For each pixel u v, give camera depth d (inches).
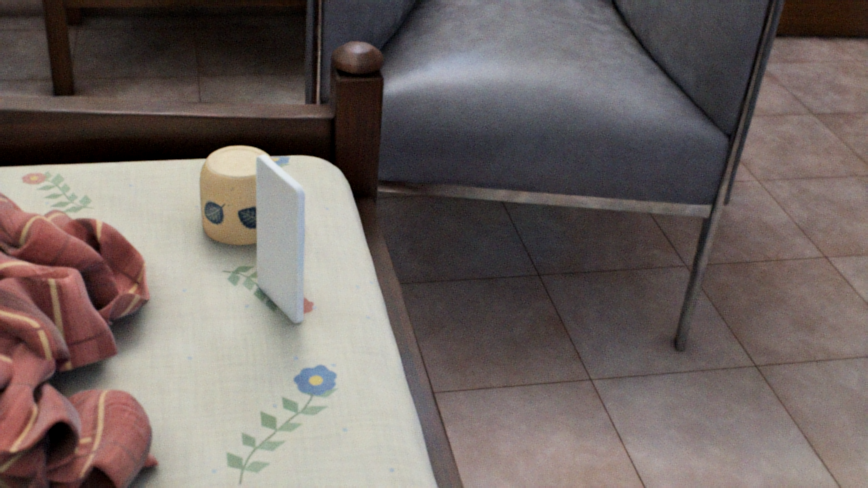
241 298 44.02
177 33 114.66
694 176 67.80
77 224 43.60
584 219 89.23
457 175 68.54
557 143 67.05
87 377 39.50
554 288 80.89
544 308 78.74
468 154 67.57
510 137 67.04
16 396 34.11
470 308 78.16
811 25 124.64
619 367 73.76
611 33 73.17
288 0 100.64
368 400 39.48
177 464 36.32
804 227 90.49
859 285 83.90
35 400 35.41
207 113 54.43
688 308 73.65
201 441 37.21
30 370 35.27
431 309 77.75
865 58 121.42
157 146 54.66
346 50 54.20
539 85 67.38
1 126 52.45
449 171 68.37
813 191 95.63
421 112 66.76
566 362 73.83
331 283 45.25
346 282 45.40
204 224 47.31
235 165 46.28
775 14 61.88
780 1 61.40
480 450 66.31
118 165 52.21
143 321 42.30
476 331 75.99
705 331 77.74
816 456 67.82
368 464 36.94
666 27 68.67
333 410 38.88
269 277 43.44
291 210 40.08
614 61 69.45
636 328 77.49
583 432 68.23
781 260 86.09
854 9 123.99
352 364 40.98
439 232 86.17
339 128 55.63
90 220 43.56
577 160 67.46
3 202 41.62
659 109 67.06
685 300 74.23
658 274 83.32
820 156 101.20
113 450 33.31
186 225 48.03
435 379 71.48
